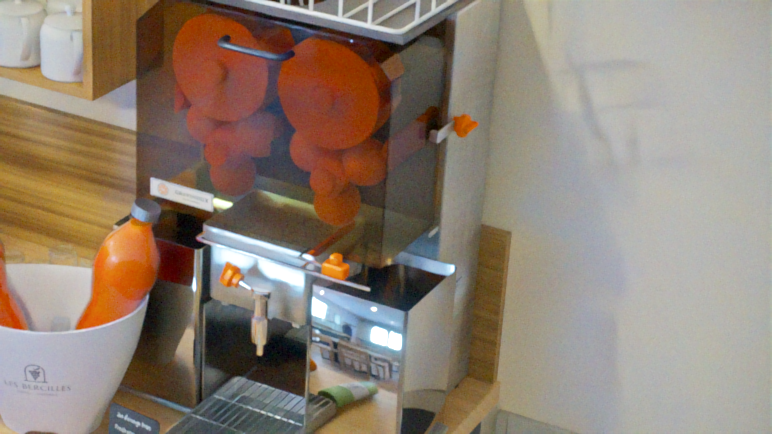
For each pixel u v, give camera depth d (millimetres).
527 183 2659
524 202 2674
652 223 2585
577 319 2704
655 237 2591
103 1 2694
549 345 2744
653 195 2568
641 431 2722
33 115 3043
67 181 3061
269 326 2491
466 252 2655
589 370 2726
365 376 2478
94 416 2582
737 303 2567
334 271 2402
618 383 2710
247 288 2481
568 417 2776
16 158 3097
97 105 2995
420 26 2310
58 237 3118
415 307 2425
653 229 2588
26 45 2735
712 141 2495
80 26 2723
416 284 2584
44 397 2523
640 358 2676
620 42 2507
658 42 2480
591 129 2577
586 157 2597
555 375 2759
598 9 2504
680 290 2603
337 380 2504
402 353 2435
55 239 3123
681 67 2477
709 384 2637
